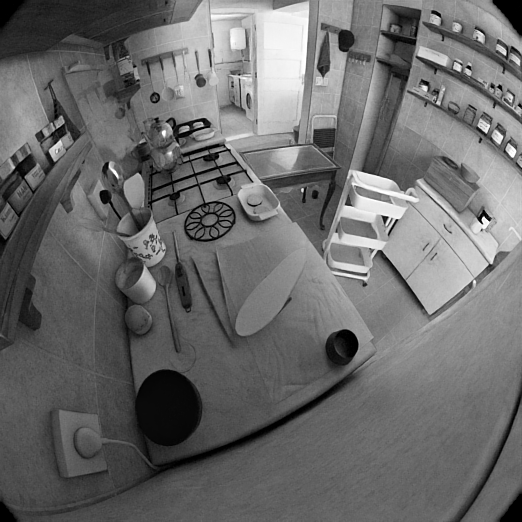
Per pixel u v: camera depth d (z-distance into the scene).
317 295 0.494
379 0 0.671
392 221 1.141
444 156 0.890
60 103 0.251
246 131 3.493
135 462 0.239
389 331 1.289
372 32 0.950
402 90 1.216
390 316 1.357
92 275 0.357
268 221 0.652
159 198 0.773
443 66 0.569
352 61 1.294
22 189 0.125
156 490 0.154
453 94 0.678
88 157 0.414
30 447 0.069
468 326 0.120
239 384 0.380
